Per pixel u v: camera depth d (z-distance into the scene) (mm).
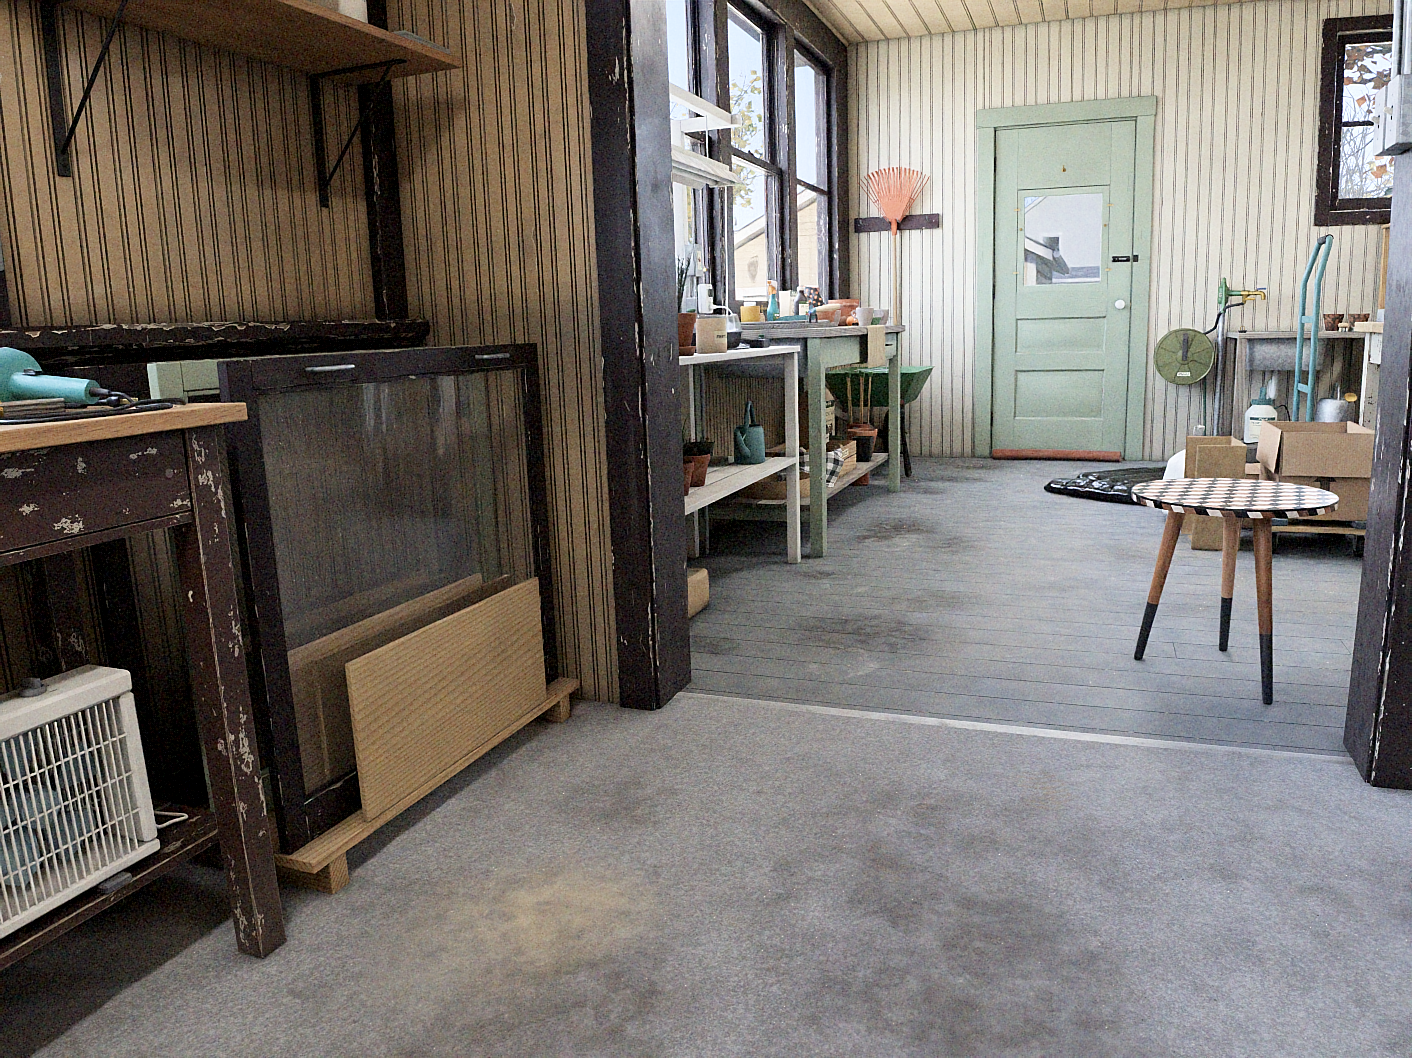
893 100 6229
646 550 2274
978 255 6218
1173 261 5847
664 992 1338
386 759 1709
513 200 2235
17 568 1519
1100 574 3448
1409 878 1515
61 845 1183
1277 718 2162
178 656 1814
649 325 2214
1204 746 2032
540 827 1806
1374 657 1828
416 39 2243
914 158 6255
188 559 1312
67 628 1464
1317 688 2324
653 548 2285
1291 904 1469
